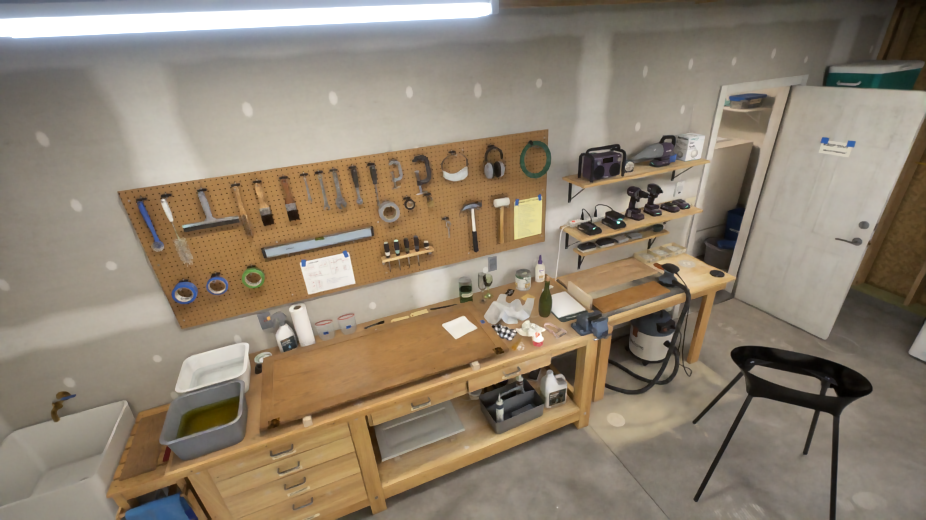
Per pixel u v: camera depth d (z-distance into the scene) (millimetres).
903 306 3781
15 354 2044
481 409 2872
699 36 2792
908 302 3741
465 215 2652
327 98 2098
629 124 2874
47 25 903
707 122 3140
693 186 3369
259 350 2527
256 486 2046
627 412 3058
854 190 3155
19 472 2124
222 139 2000
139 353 2267
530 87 2486
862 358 3402
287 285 2398
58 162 1805
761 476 2564
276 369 2289
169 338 2294
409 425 2769
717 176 4617
